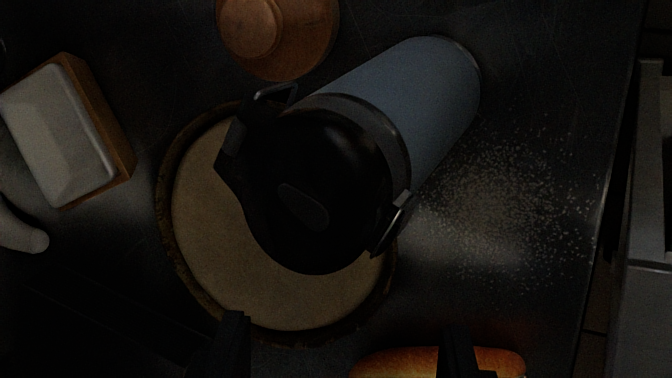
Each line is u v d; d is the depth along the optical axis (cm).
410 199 36.8
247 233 67.0
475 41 54.5
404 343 65.8
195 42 64.0
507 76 54.4
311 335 68.6
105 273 77.7
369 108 37.4
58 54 65.7
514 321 60.8
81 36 68.6
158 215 69.8
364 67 44.6
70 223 77.3
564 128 54.0
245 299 69.6
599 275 148.5
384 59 46.3
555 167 55.2
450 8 54.4
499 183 57.4
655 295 57.2
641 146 83.7
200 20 63.0
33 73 66.2
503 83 54.7
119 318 73.6
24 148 69.7
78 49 69.3
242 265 68.5
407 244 62.3
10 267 83.4
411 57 47.2
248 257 67.9
